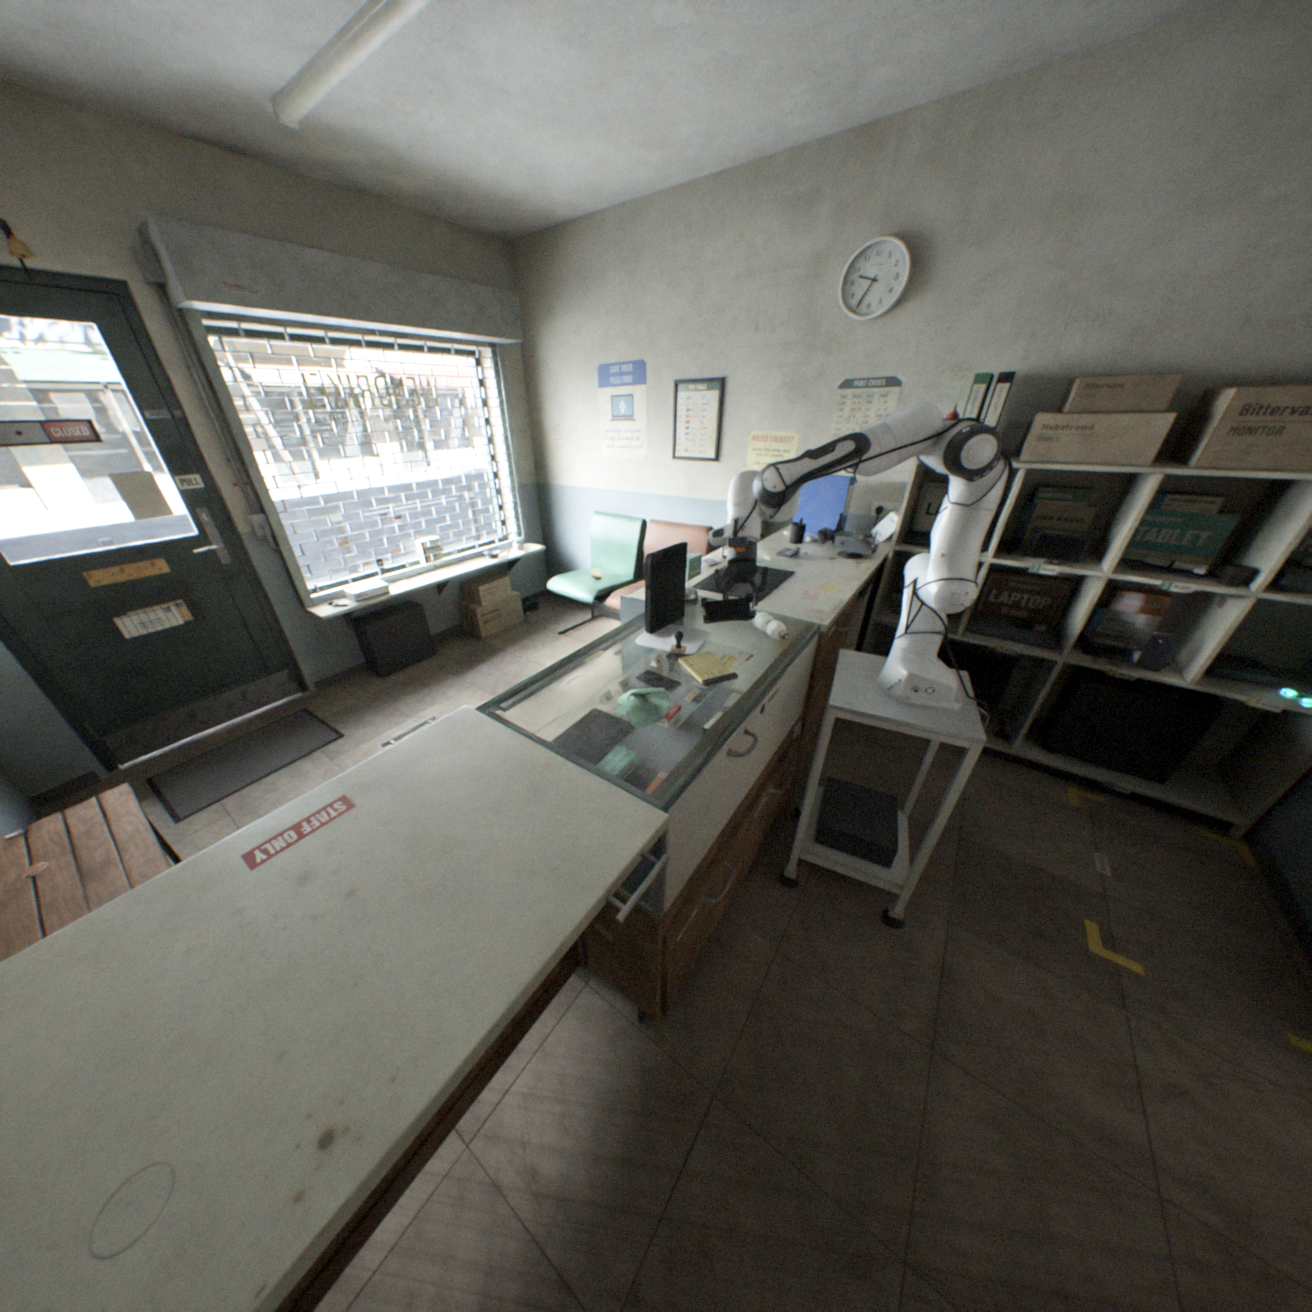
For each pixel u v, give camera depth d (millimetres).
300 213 2271
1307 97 1365
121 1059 520
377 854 755
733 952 1502
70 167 1726
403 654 3159
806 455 1010
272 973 597
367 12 1319
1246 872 1718
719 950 1508
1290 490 1552
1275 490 1631
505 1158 1098
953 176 1839
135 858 1343
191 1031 542
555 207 2661
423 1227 1007
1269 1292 913
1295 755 1693
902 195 1945
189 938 639
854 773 2218
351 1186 431
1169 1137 1107
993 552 1936
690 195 2404
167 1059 519
